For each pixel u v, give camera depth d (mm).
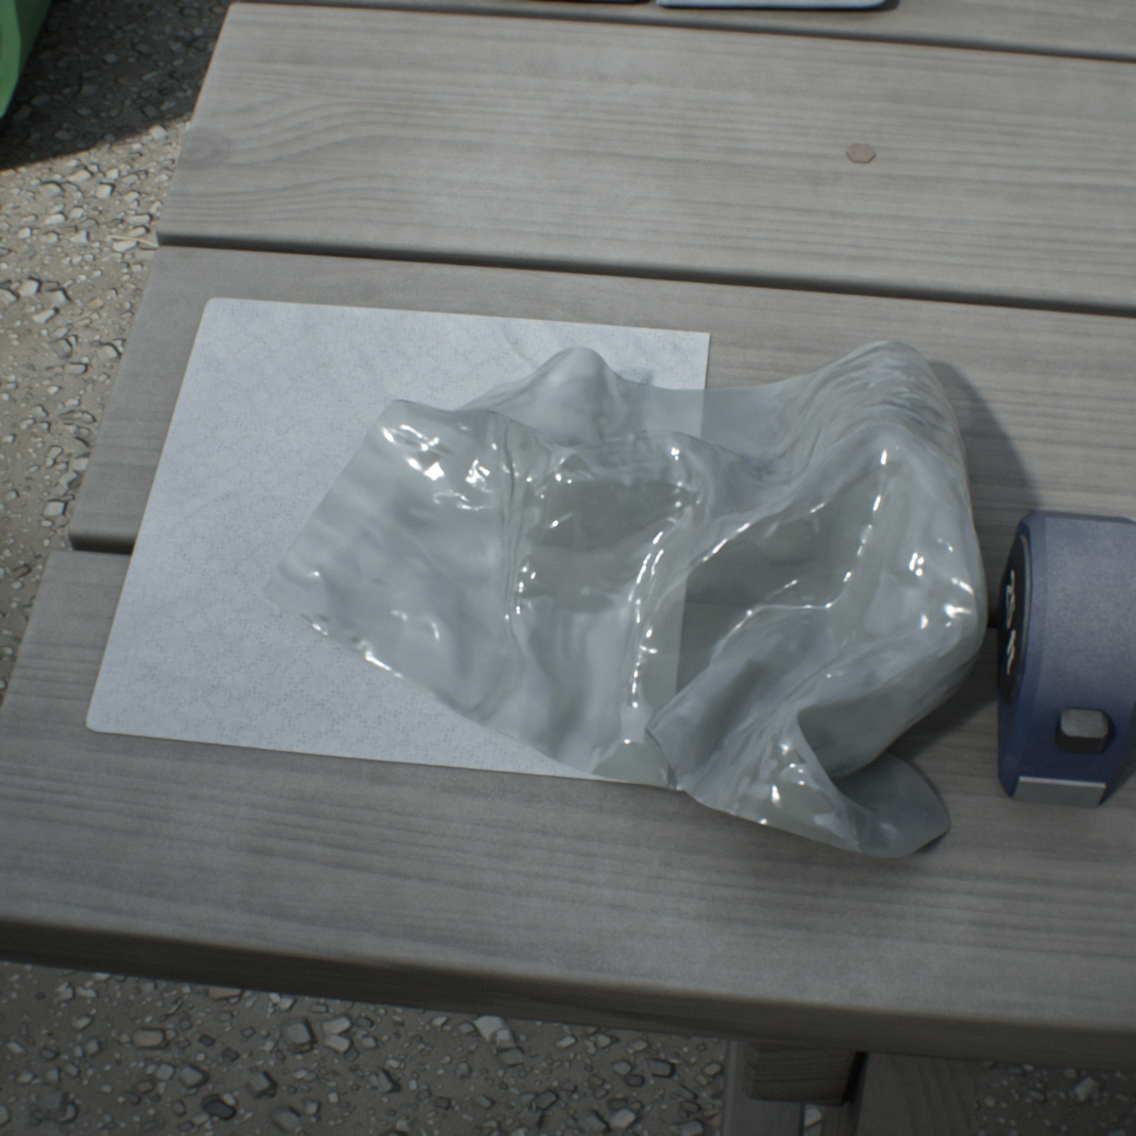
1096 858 622
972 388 733
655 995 604
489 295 762
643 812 634
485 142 810
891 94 824
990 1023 595
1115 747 606
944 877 619
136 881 622
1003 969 601
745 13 855
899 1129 670
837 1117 759
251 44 848
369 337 750
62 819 635
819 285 768
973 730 649
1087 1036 596
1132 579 593
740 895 617
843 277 766
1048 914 611
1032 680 596
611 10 858
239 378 739
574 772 642
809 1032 614
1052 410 726
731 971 602
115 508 707
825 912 613
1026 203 787
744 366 740
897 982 599
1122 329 748
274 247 785
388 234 781
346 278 768
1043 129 811
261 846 629
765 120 816
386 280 767
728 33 847
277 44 848
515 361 742
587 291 763
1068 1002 594
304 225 785
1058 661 592
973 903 614
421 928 612
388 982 618
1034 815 631
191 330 754
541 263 776
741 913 613
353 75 835
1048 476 709
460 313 757
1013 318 752
